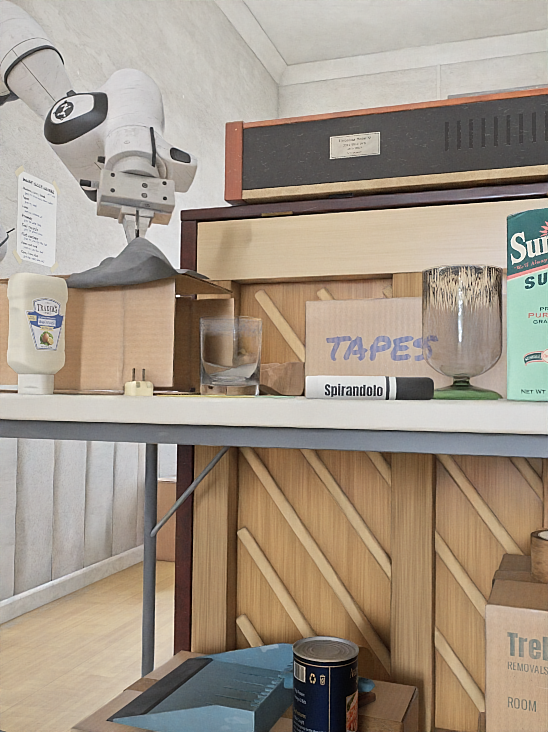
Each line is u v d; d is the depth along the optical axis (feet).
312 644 3.073
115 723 3.131
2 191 7.550
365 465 4.314
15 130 7.748
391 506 4.074
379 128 4.112
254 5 13.625
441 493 4.165
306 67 16.033
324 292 4.379
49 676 6.067
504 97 3.895
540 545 2.733
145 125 3.330
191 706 3.276
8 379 3.181
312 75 16.125
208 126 12.650
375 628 4.255
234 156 4.390
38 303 2.815
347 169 4.162
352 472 4.337
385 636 4.235
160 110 3.465
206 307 3.611
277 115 16.348
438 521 4.164
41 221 8.167
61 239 8.534
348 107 15.898
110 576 9.356
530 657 2.375
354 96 15.864
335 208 4.242
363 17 14.013
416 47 15.163
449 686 4.108
